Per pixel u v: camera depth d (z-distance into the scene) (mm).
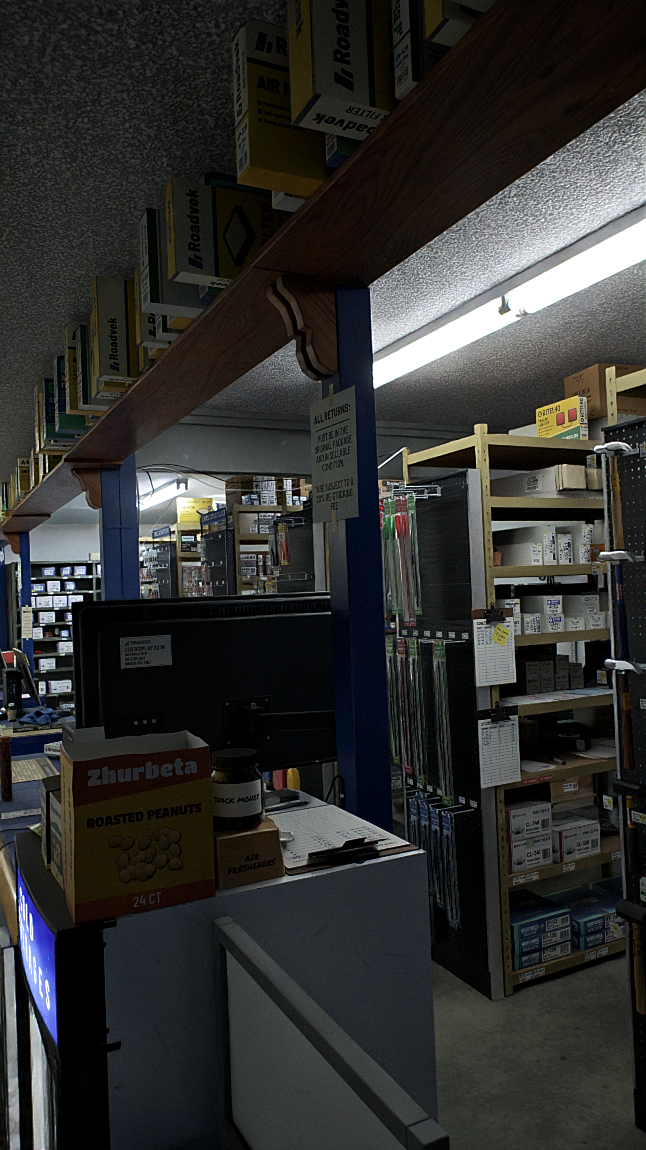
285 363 3698
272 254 1614
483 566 3385
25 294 2741
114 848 1066
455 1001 3333
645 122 1854
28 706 6047
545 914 3511
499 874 3370
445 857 3343
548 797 3973
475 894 3406
